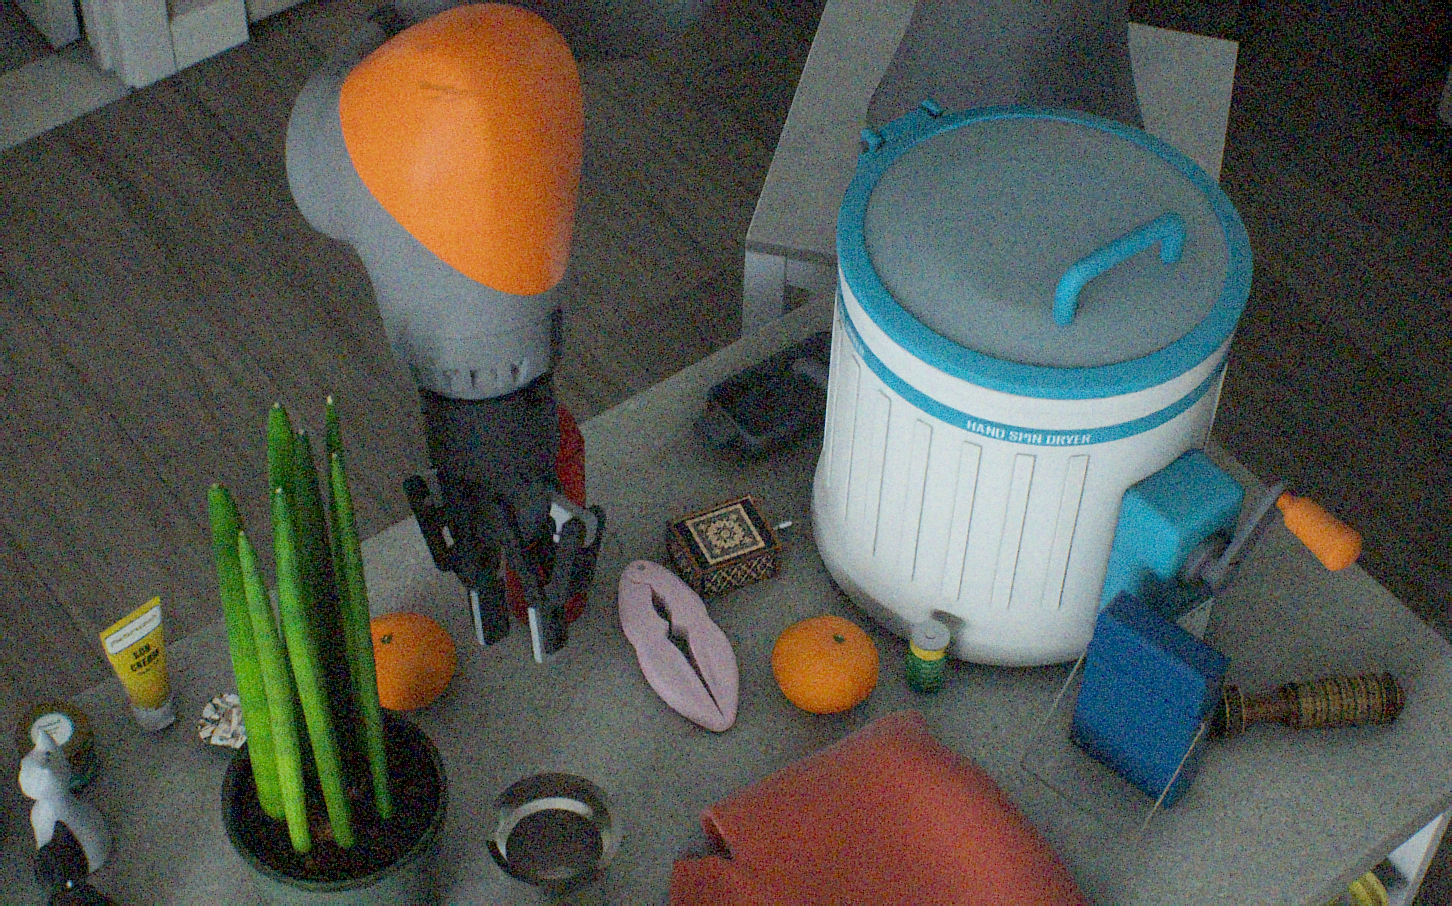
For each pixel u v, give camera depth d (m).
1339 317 3.196
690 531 1.694
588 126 3.412
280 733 1.331
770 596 1.701
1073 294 1.463
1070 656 1.654
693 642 1.653
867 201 1.559
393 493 2.960
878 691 1.649
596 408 3.059
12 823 1.561
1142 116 2.144
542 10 1.370
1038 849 1.518
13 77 3.461
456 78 1.236
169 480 2.966
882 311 1.496
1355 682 1.619
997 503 1.545
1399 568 2.914
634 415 1.811
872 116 2.107
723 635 1.658
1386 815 1.588
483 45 1.245
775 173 2.082
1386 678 1.621
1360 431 3.061
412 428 3.030
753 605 1.696
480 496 1.396
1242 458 3.027
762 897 1.519
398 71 1.250
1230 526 1.561
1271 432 3.057
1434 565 2.918
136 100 3.436
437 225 1.267
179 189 3.313
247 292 3.183
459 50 1.241
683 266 3.230
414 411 3.049
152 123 3.403
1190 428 1.550
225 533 1.237
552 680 1.650
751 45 3.538
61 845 1.429
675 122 3.422
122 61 3.421
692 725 1.628
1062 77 1.969
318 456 2.997
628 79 3.482
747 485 1.768
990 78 1.974
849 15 2.228
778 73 3.498
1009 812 1.530
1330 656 1.675
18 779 1.584
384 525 2.926
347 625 1.381
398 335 1.323
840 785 1.546
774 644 1.674
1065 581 1.602
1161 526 1.525
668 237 3.266
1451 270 3.262
